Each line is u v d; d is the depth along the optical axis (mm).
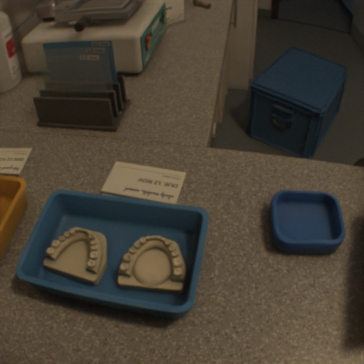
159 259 407
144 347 353
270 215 452
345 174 515
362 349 327
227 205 482
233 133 1987
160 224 449
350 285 389
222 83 1639
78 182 517
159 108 632
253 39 2011
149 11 721
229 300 389
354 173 516
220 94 1684
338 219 430
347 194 487
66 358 341
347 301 375
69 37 658
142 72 722
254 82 1764
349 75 2475
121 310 383
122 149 562
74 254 415
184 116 615
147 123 604
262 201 484
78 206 456
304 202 468
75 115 583
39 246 411
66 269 401
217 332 363
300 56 1984
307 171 521
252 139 1951
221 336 360
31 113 642
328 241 404
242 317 374
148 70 727
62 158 553
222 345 352
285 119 1760
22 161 550
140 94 665
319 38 2933
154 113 623
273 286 398
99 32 652
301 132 1745
